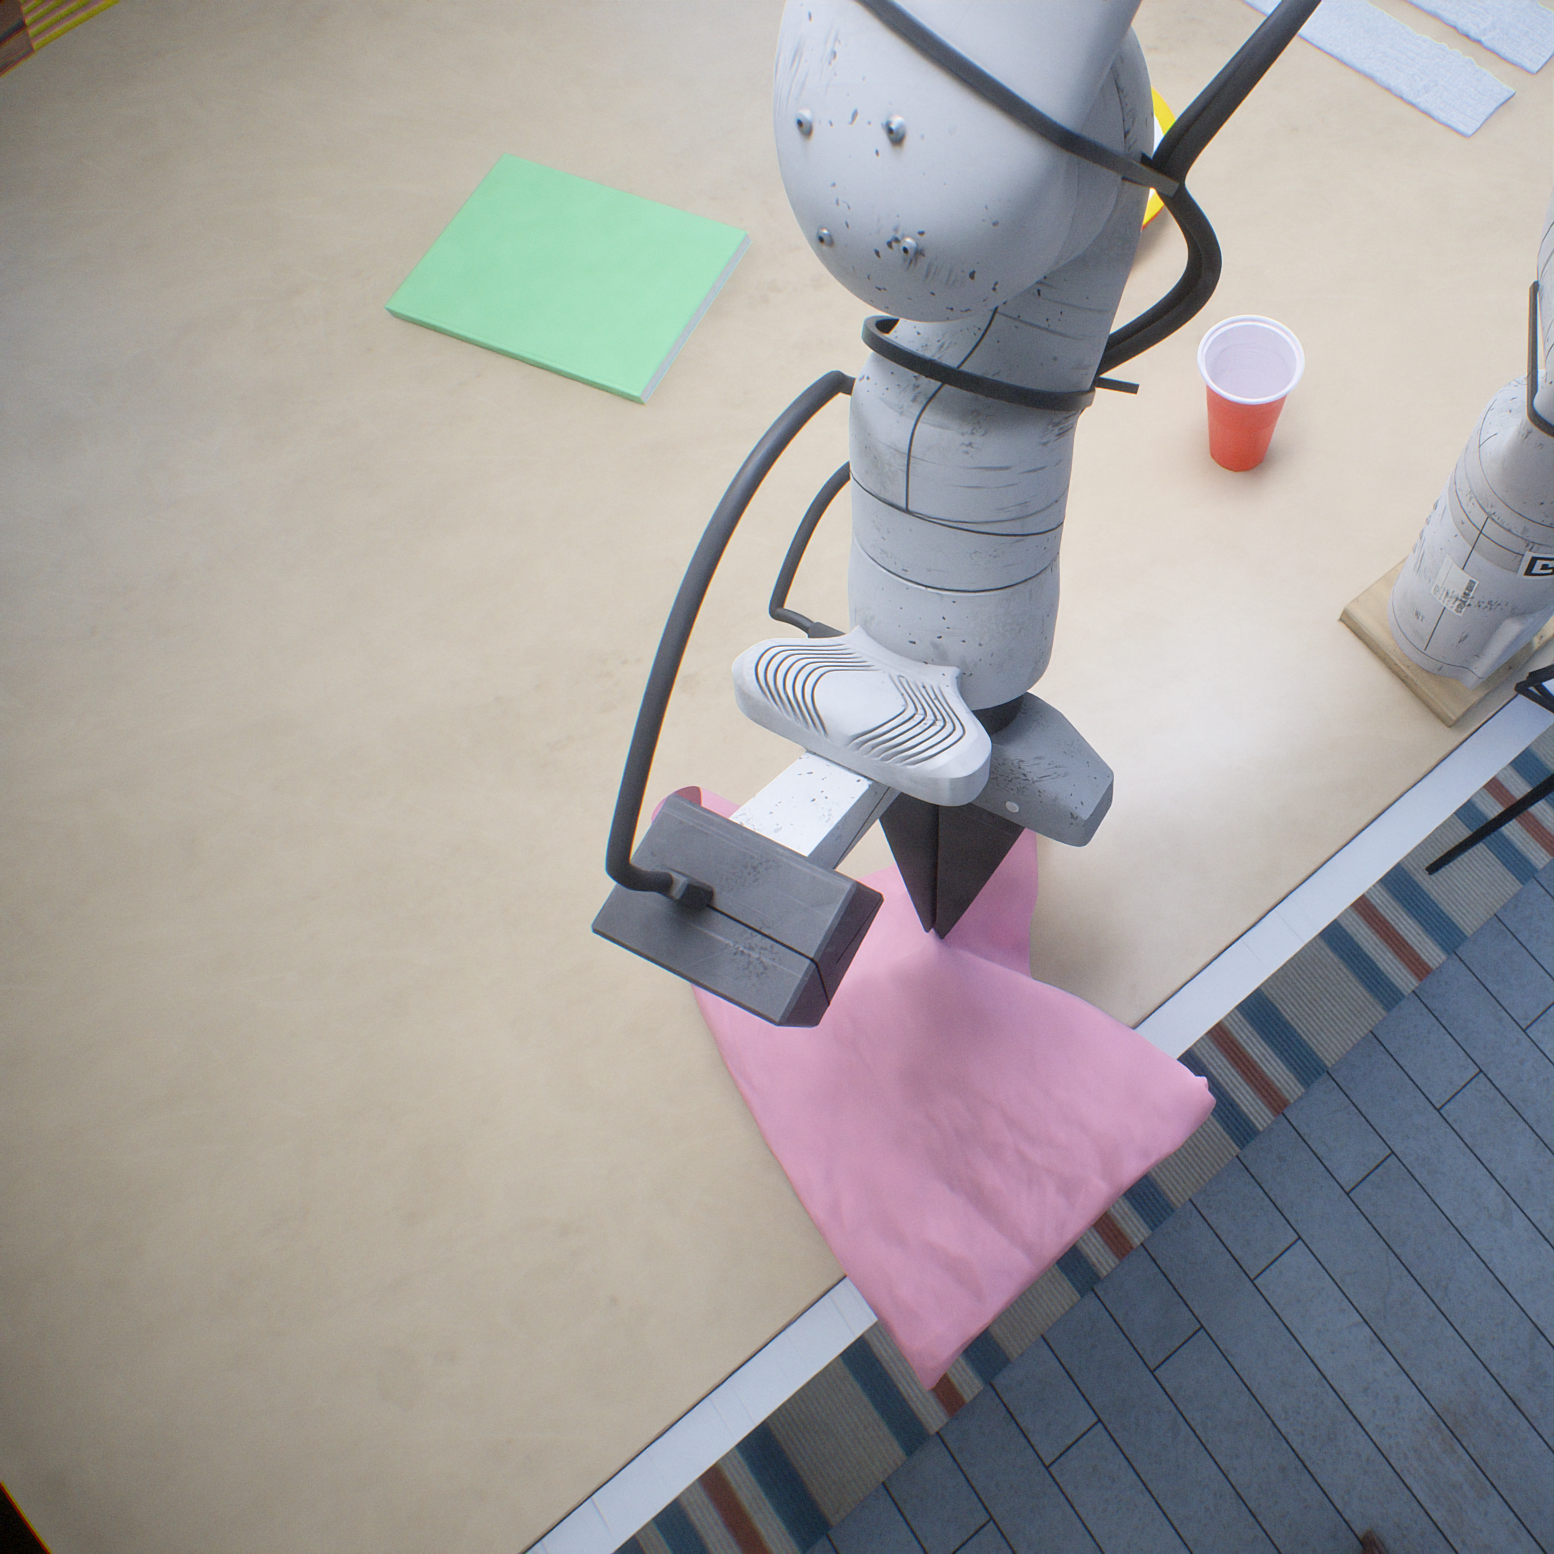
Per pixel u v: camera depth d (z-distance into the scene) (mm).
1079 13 189
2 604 686
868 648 329
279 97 837
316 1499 521
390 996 603
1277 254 785
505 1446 529
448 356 753
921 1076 519
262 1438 529
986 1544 1245
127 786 645
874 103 200
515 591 690
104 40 861
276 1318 548
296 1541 514
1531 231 793
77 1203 566
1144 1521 1253
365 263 781
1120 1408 1293
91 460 723
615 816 237
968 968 508
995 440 277
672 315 753
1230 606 687
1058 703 665
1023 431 281
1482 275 779
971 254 217
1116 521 708
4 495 714
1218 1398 1296
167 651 675
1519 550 500
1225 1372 1306
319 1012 600
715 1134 579
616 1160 574
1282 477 720
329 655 675
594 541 703
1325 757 653
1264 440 688
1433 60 842
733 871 286
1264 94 839
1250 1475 1269
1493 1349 1314
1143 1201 1368
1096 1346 1315
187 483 717
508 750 653
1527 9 861
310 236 789
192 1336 545
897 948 531
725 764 651
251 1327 546
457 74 845
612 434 731
